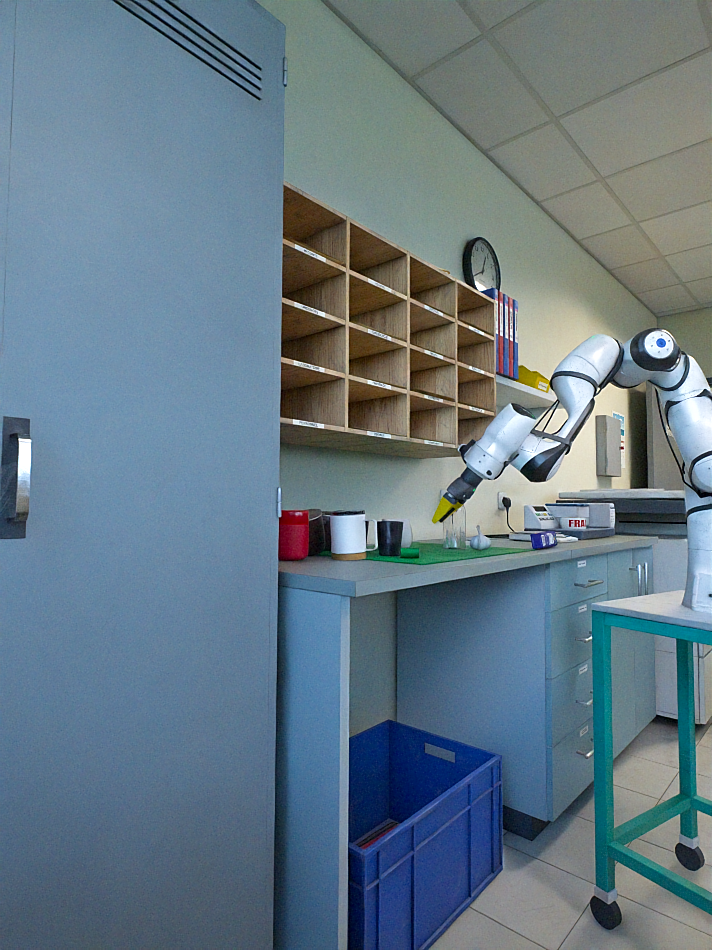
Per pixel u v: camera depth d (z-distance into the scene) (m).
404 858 1.223
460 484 1.325
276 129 1.103
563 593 1.769
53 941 0.760
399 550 1.474
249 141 1.052
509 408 1.301
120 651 0.840
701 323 4.789
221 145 1.004
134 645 0.857
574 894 1.476
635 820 1.458
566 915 1.401
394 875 1.203
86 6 0.831
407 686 2.026
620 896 1.470
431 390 1.881
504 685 1.778
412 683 2.012
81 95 0.822
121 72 0.868
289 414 1.561
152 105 0.906
